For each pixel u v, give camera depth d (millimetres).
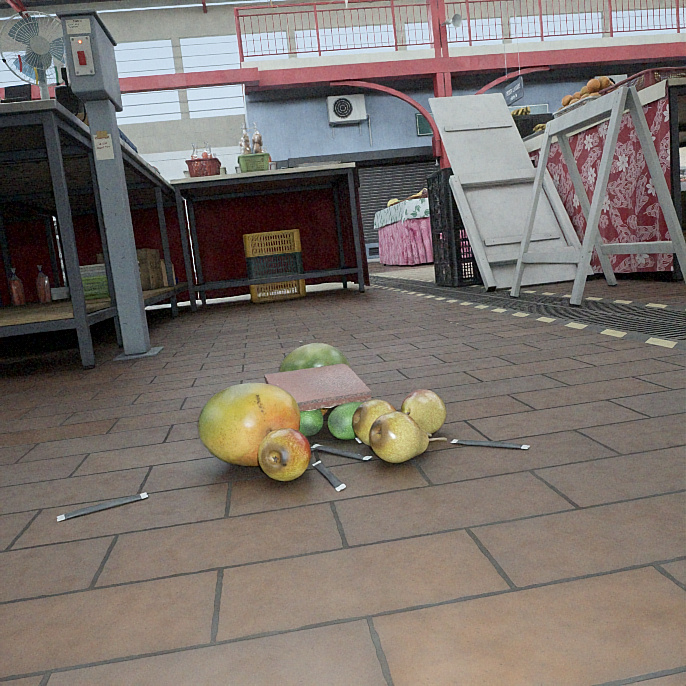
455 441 902
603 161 2258
